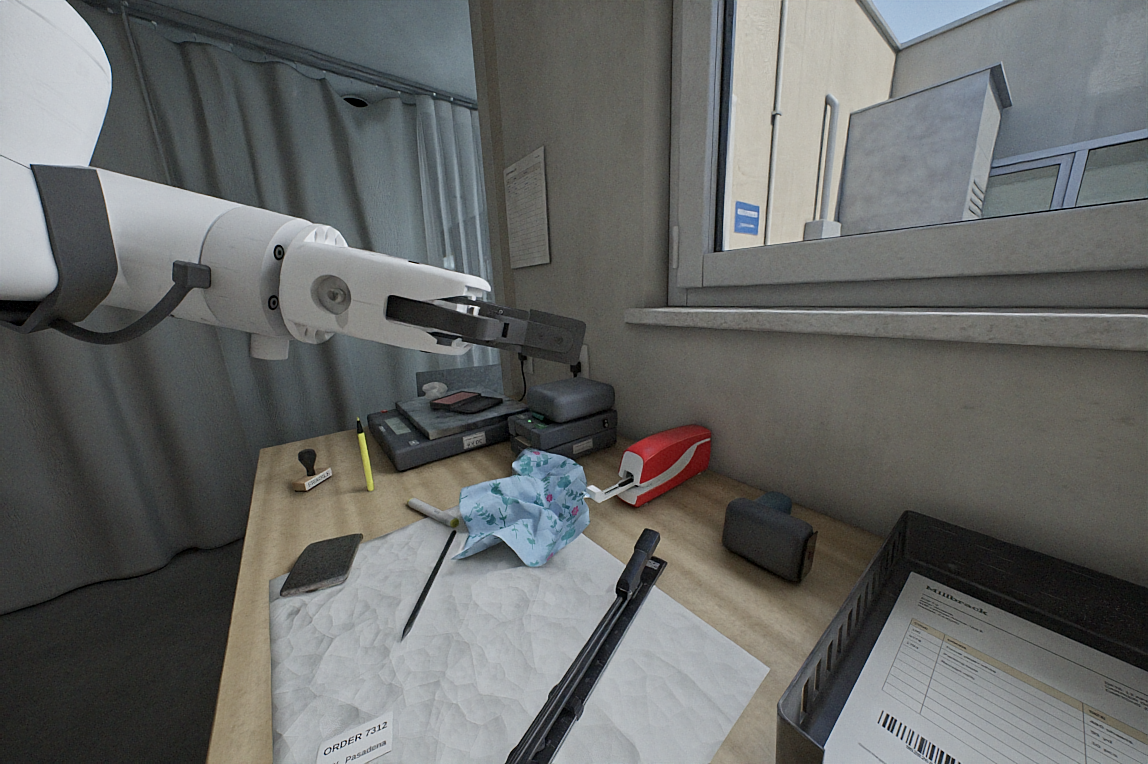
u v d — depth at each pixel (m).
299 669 0.341
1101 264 0.360
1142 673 0.308
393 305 0.207
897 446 0.468
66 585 1.607
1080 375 0.349
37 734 1.082
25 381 1.480
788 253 0.577
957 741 0.267
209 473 1.824
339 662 0.346
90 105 0.161
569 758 0.269
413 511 0.592
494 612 0.396
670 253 0.775
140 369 1.658
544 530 0.508
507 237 1.147
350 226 2.136
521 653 0.349
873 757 0.259
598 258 0.841
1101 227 0.356
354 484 0.686
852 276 0.518
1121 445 0.338
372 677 0.332
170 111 1.627
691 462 0.649
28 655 1.333
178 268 0.183
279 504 0.627
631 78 0.686
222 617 1.467
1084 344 0.327
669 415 0.755
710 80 0.630
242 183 1.819
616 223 0.779
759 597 0.404
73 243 0.163
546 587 0.427
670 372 0.734
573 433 0.727
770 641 0.353
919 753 0.261
